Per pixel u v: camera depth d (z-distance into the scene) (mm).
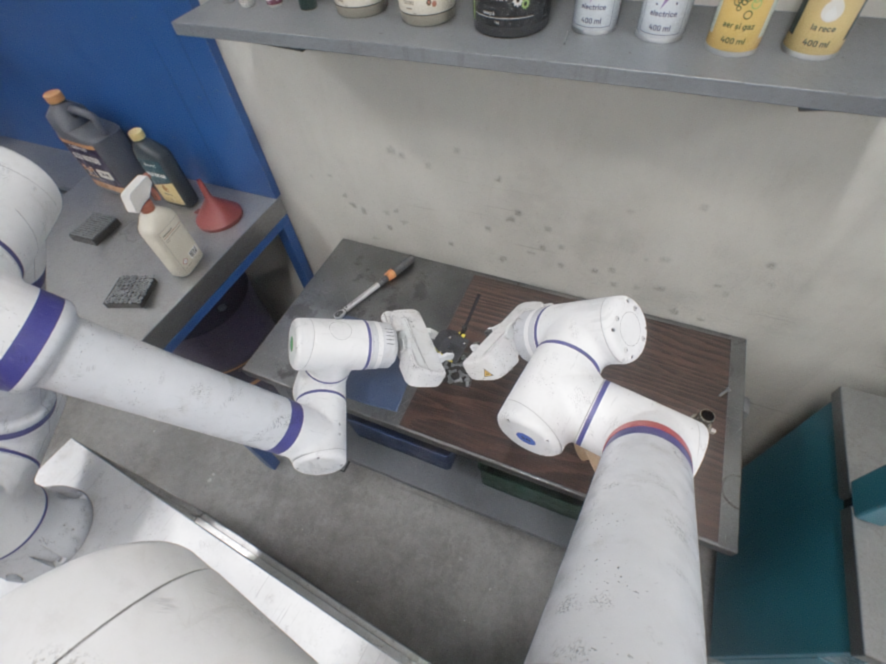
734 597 1268
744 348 1130
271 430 757
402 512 1727
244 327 1620
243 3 812
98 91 1363
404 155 1137
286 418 777
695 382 1082
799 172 816
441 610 1527
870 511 848
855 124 730
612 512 355
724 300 1096
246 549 1544
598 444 593
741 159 838
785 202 866
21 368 514
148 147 1292
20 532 876
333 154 1228
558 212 1088
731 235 960
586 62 603
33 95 1511
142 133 1282
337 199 1363
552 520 1485
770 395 1285
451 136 1042
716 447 986
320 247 1594
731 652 1198
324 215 1447
